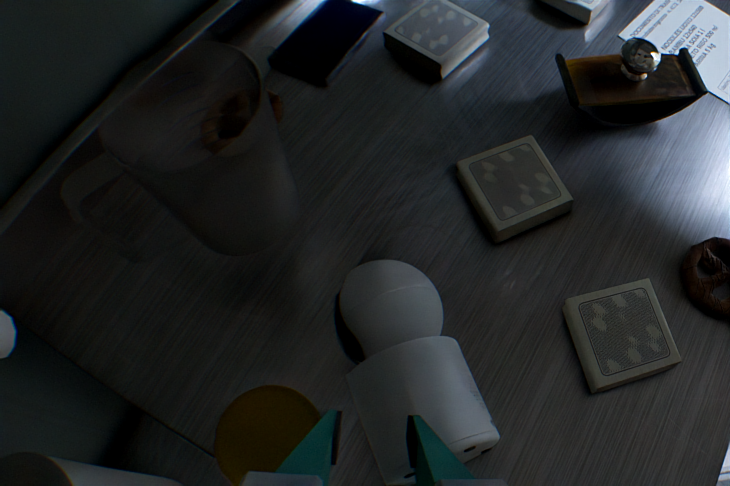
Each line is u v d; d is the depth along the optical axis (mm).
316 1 492
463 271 440
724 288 521
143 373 315
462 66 521
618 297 451
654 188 541
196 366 333
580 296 440
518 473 393
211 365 338
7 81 242
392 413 308
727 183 575
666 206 537
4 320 99
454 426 319
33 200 277
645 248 510
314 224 409
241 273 371
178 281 349
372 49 493
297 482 116
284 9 461
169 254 353
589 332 430
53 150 302
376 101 473
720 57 652
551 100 542
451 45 495
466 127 495
